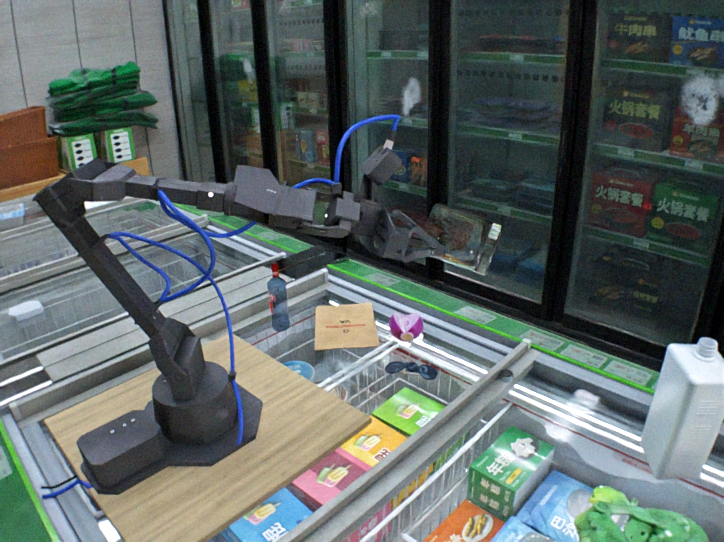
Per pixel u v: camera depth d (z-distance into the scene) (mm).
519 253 2416
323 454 765
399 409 1075
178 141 3947
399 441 987
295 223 683
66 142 2973
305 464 742
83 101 2977
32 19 2915
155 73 3652
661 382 672
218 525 637
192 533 624
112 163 695
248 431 796
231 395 811
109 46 3344
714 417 600
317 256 1418
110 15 3281
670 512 540
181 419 747
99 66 3335
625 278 1958
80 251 674
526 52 1966
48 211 619
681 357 628
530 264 2291
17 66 2937
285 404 871
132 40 3450
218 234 694
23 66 2964
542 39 1961
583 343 2008
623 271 1956
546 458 926
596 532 522
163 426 769
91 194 614
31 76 3021
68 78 2938
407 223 770
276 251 1502
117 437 713
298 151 3122
